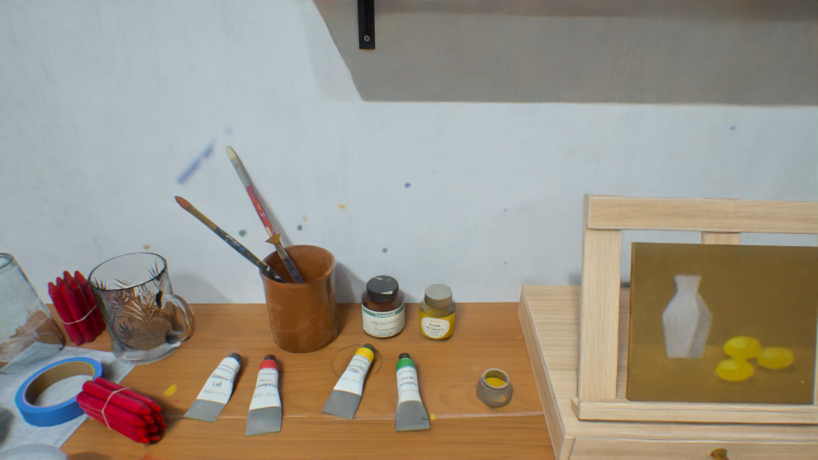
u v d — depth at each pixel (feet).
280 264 2.227
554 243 2.381
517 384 2.021
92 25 1.836
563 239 2.371
